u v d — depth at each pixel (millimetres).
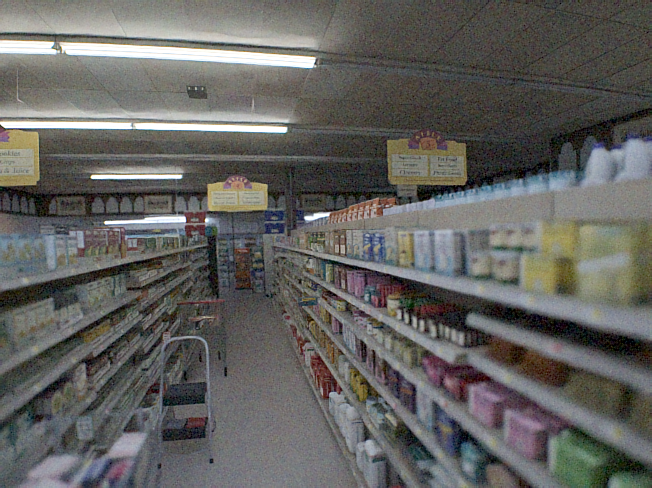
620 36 3391
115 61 3683
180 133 6390
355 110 5506
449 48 3663
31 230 12767
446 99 5118
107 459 1148
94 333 2436
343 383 3160
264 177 10807
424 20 3154
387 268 2076
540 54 3790
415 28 3282
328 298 3720
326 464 2825
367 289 2511
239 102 5022
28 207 12581
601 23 3165
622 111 5663
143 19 2986
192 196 14501
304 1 2852
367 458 2313
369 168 10479
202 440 3204
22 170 3729
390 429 2123
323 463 2839
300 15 3040
